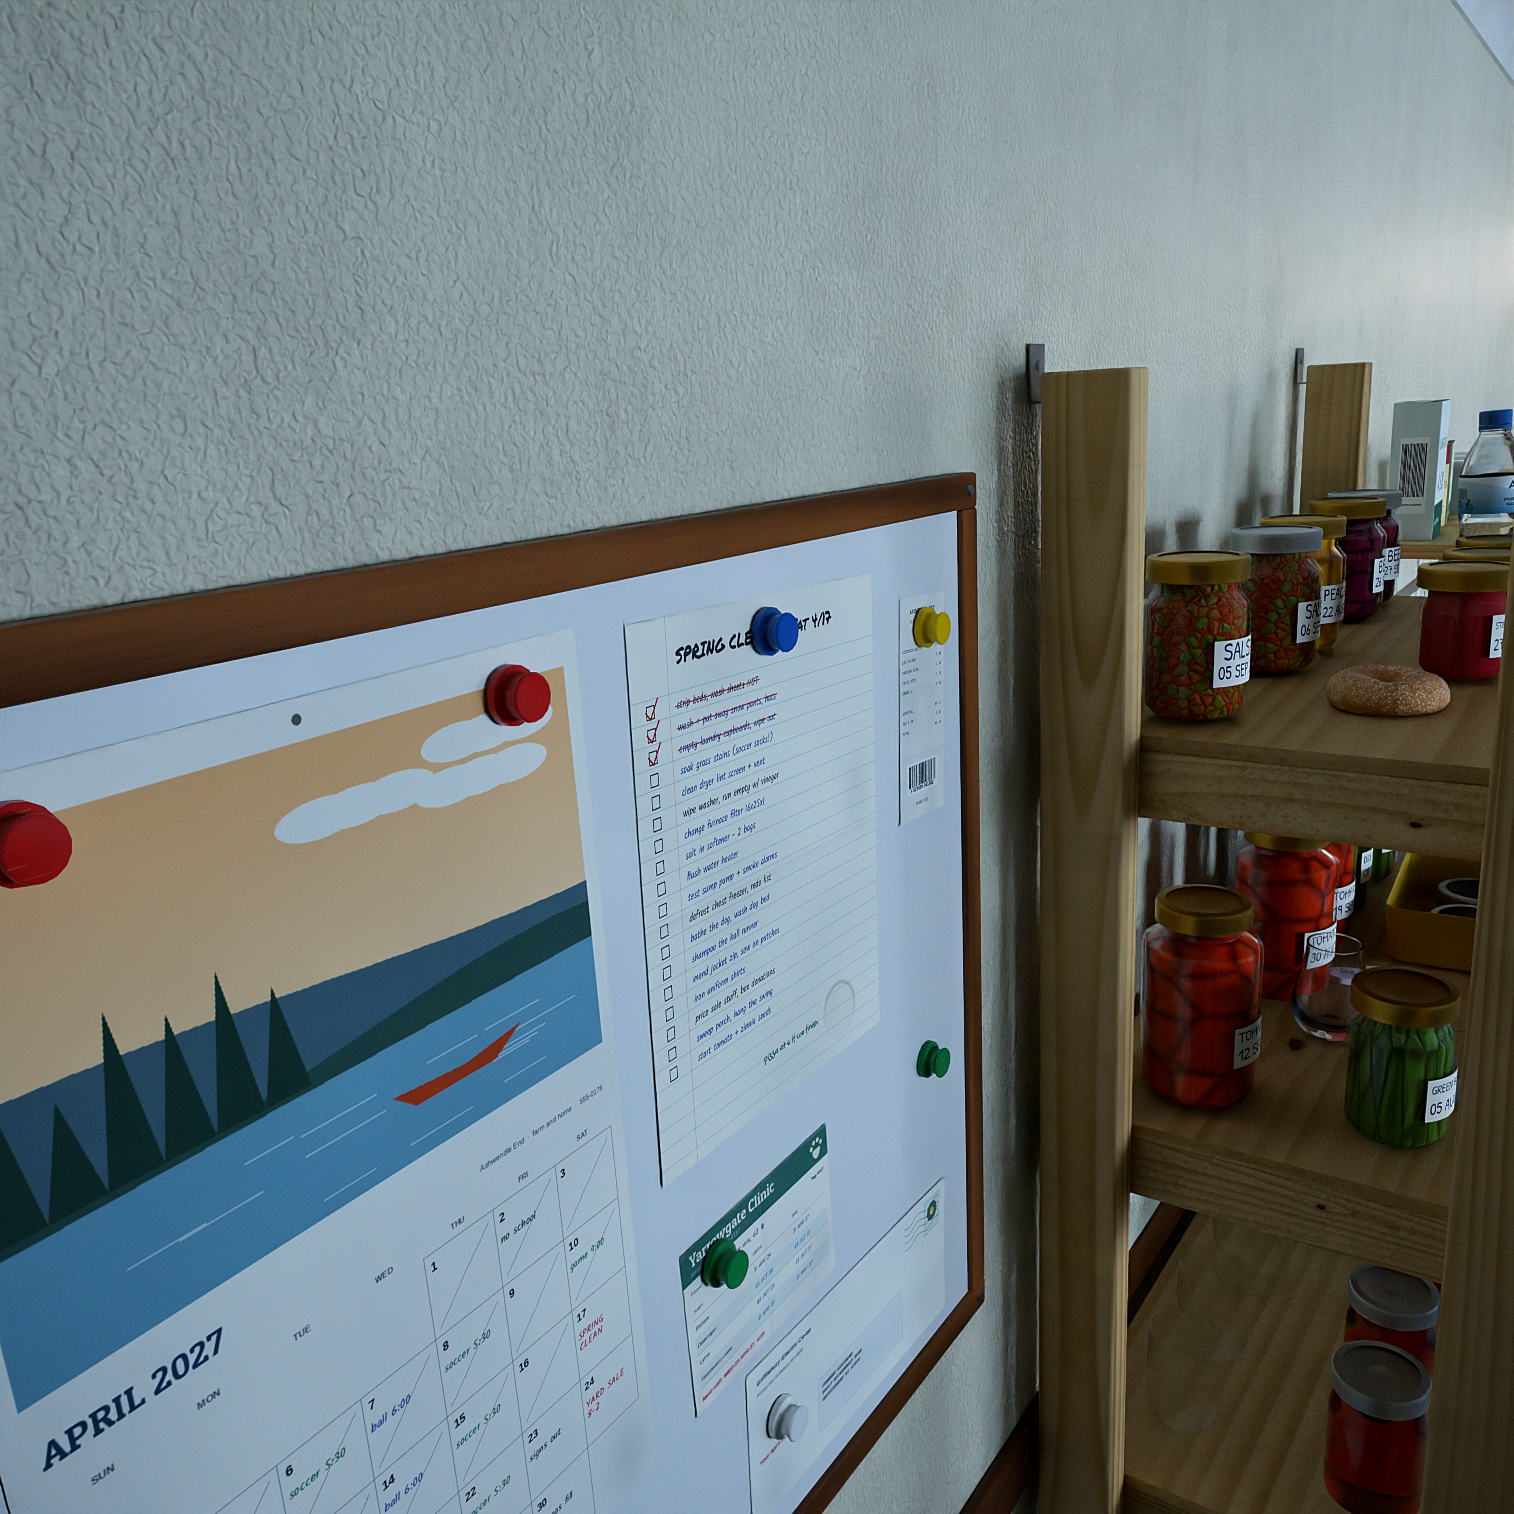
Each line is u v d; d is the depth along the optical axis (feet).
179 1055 1.389
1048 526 3.052
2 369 1.206
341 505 1.525
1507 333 10.081
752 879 2.249
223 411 1.391
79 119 1.239
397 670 1.577
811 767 2.368
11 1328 1.271
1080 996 3.306
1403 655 3.906
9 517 1.225
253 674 1.417
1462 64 7.247
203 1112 1.420
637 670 1.939
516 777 1.758
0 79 1.179
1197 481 4.154
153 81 1.292
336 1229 1.588
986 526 2.936
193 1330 1.439
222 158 1.360
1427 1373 3.494
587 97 1.781
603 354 1.860
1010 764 3.185
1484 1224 2.877
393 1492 1.711
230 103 1.361
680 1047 2.127
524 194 1.706
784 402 2.239
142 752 1.320
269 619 1.411
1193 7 3.671
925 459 2.671
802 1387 2.588
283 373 1.445
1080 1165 3.428
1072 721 3.137
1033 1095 3.546
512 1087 1.814
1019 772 3.236
